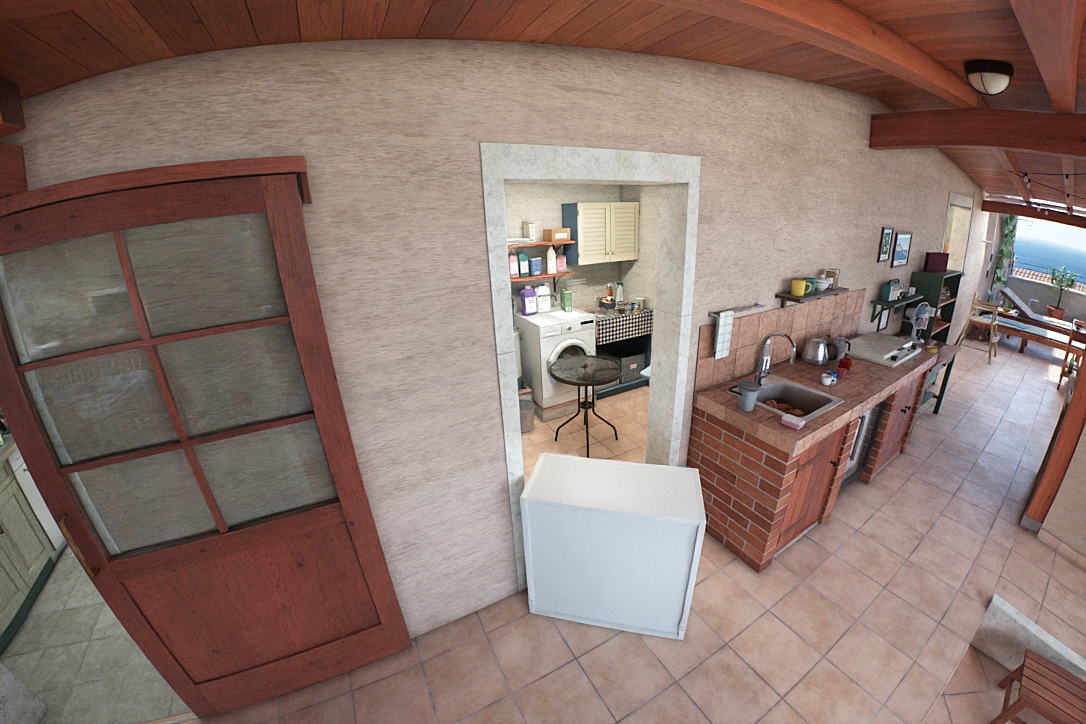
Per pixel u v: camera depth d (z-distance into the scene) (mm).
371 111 1131
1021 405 3353
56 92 718
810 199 2295
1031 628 1287
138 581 1107
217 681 1313
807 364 2532
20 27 456
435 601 1779
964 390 3812
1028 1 508
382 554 1518
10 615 1406
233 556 1251
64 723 1117
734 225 2018
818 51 1480
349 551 1459
